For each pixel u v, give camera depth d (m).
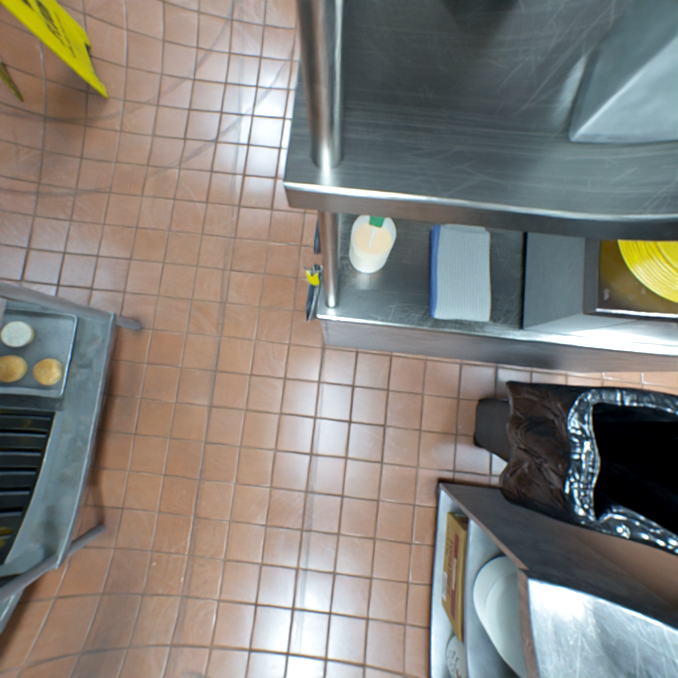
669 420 0.933
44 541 1.431
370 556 1.647
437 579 1.469
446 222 0.335
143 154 1.878
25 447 1.437
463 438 1.702
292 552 1.652
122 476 1.696
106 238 1.829
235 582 1.639
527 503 1.038
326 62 0.202
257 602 1.630
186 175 1.863
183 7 1.965
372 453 1.697
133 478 1.695
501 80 0.309
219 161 1.870
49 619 1.639
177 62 1.935
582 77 0.308
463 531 1.310
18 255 1.821
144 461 1.703
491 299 0.862
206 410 1.727
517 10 0.315
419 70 0.311
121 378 1.748
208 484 1.689
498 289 0.864
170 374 1.748
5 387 1.495
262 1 1.967
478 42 0.313
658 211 0.295
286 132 1.886
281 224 1.829
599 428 1.308
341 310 0.862
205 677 1.605
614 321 0.673
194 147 1.881
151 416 1.727
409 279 0.869
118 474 1.698
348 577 1.637
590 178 0.299
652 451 1.228
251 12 1.962
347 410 1.722
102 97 1.913
